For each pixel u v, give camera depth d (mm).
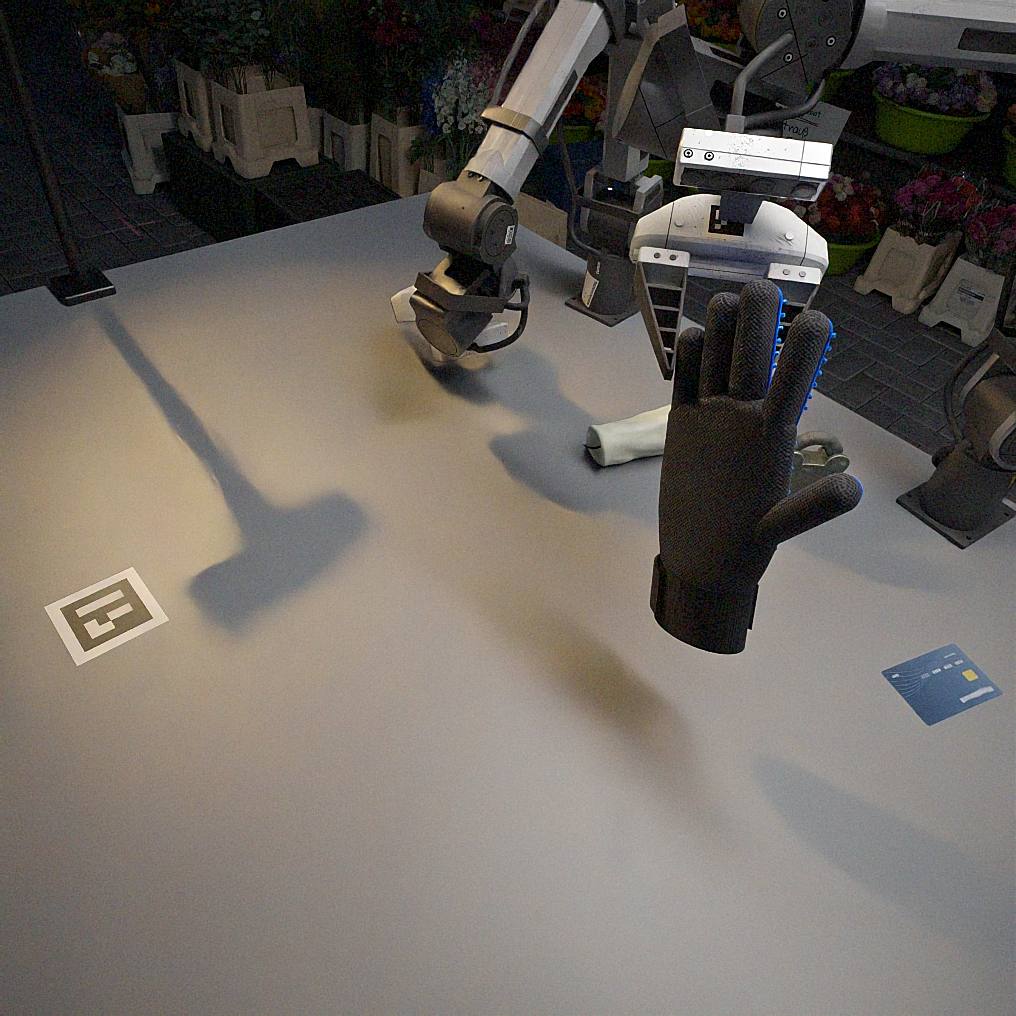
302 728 555
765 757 568
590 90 3759
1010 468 694
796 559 721
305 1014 428
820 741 581
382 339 941
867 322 2887
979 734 597
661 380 924
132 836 490
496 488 760
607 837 515
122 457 749
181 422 795
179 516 698
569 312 1026
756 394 452
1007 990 465
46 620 604
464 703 581
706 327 464
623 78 812
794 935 479
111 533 676
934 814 545
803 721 593
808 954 471
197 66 2665
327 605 638
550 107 695
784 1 464
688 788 545
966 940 484
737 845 518
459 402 859
